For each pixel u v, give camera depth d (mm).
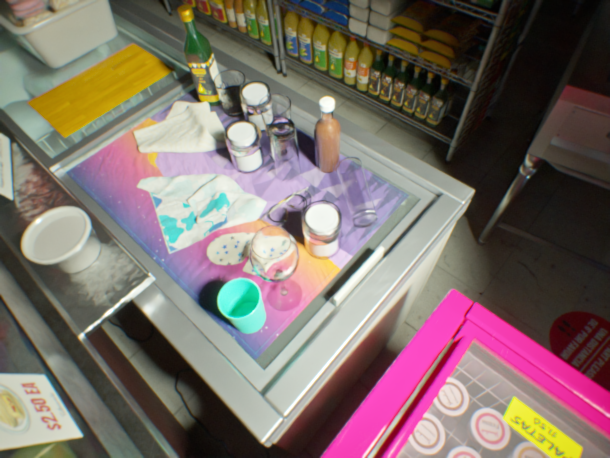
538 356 721
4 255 695
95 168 998
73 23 1176
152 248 854
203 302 777
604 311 1543
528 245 1723
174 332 723
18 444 351
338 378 925
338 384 993
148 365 1534
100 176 982
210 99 1078
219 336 735
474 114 1745
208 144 987
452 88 1796
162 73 1175
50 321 621
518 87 2297
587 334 1498
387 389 655
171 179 945
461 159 2019
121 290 729
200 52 959
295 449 1081
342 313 723
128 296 723
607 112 999
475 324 759
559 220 1784
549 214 1804
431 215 830
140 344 1583
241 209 878
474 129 1931
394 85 1916
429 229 812
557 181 1905
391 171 931
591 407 665
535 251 1705
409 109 1948
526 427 626
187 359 695
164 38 1280
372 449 606
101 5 1205
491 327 752
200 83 1036
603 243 1707
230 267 817
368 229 848
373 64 1928
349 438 612
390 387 657
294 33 2181
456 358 695
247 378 690
